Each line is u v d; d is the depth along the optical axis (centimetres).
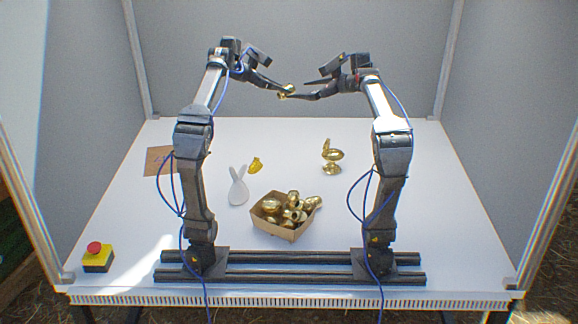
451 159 183.8
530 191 127.3
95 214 158.2
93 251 133.2
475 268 136.3
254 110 212.2
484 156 158.9
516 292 129.6
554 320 210.4
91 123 157.0
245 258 137.2
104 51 167.1
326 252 138.1
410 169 178.4
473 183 168.8
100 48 163.7
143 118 209.5
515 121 136.4
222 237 148.2
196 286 131.8
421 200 162.7
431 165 180.5
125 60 187.4
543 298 220.6
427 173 176.1
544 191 120.0
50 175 131.3
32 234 121.5
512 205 137.9
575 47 107.0
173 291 130.7
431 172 176.6
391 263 127.7
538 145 123.2
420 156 185.8
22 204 116.1
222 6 185.8
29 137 120.9
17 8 115.4
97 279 134.3
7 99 111.7
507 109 141.7
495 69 150.5
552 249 247.3
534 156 125.3
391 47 193.6
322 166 180.7
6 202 208.7
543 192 120.5
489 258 139.6
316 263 137.7
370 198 163.9
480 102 162.8
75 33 145.4
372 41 192.4
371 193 166.3
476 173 166.0
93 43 158.1
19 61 116.4
